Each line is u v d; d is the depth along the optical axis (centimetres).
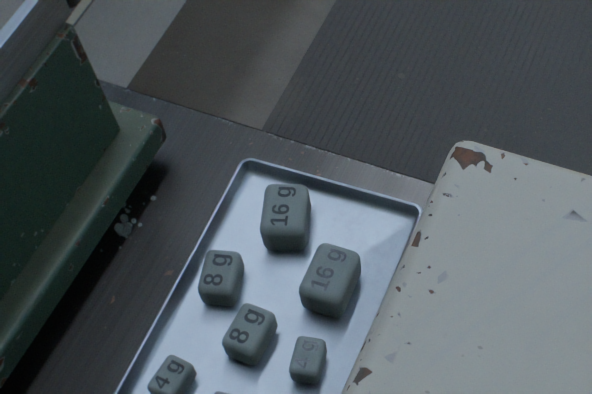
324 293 44.1
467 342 22.2
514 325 22.4
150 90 157.8
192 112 52.8
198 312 46.1
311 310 45.5
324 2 167.7
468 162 24.9
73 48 42.7
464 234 23.7
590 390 21.5
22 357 45.2
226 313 46.0
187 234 48.6
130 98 53.3
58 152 43.9
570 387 21.6
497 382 21.6
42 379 44.6
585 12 165.0
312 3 167.6
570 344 22.1
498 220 23.9
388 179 50.2
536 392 21.5
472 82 157.4
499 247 23.5
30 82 40.6
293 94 156.6
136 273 47.5
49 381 44.6
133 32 127.5
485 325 22.4
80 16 109.9
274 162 50.9
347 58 160.4
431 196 24.5
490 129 152.2
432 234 23.7
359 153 150.0
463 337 22.2
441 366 21.9
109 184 46.7
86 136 45.7
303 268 47.3
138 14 127.3
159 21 132.8
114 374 44.7
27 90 40.6
